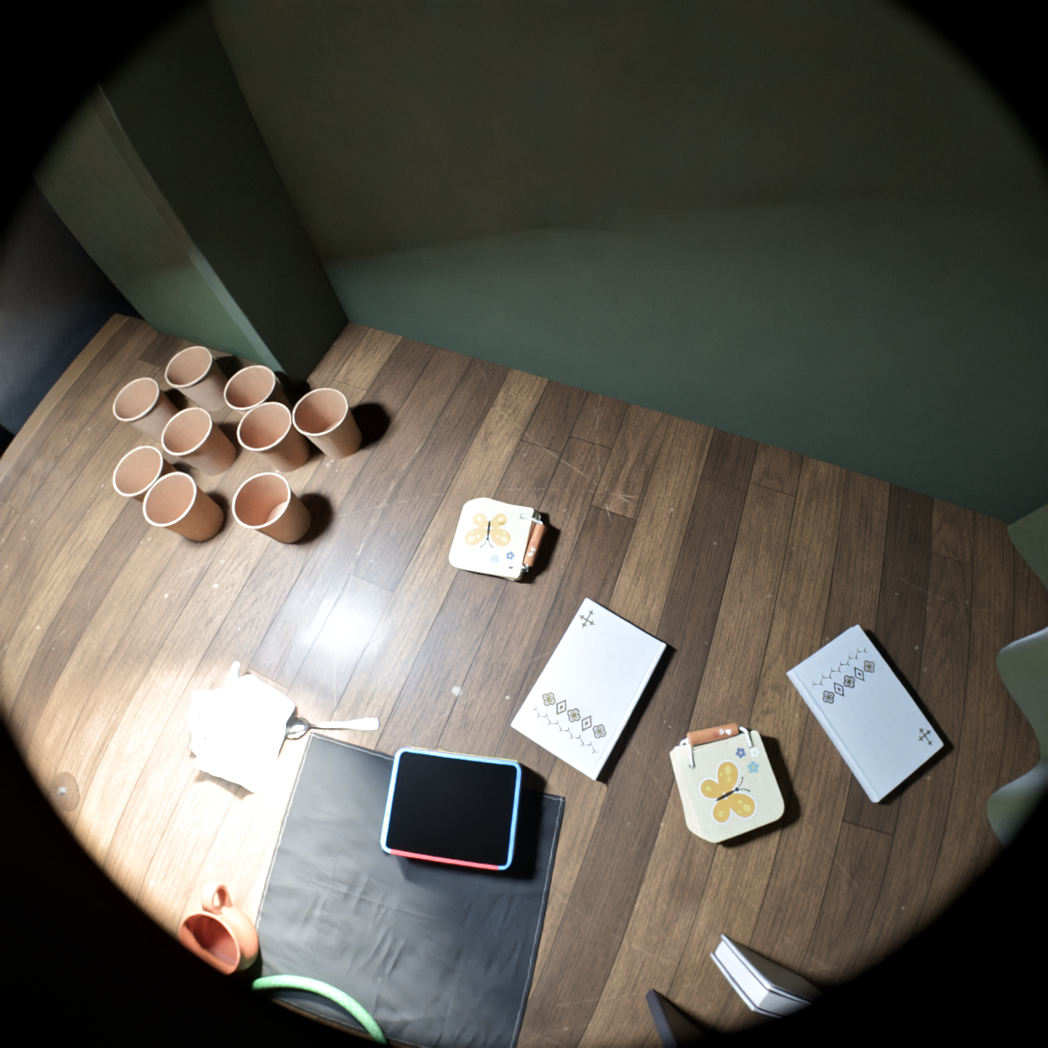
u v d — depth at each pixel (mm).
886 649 767
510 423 978
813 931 595
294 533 858
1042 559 755
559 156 609
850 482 901
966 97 383
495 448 954
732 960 540
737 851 652
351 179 756
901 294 588
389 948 604
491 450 952
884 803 666
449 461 944
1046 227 441
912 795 667
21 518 913
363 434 976
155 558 870
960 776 672
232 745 720
